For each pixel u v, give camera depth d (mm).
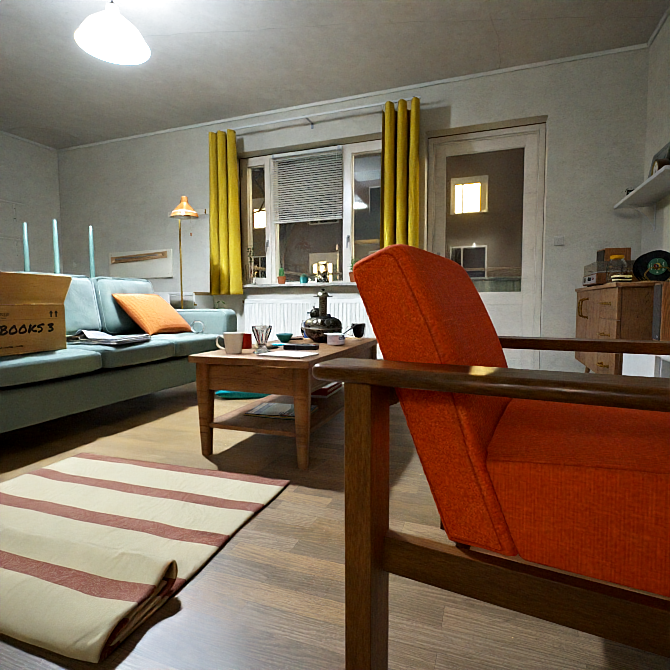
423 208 3739
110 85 3666
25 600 880
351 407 654
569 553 594
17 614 854
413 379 590
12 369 1706
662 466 555
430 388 583
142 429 2213
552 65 3325
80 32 2304
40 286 1908
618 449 609
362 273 727
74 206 5162
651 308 2164
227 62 3327
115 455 1836
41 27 2887
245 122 4285
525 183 3648
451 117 3608
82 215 5127
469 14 2784
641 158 3167
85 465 1704
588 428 701
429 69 3444
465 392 563
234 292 4175
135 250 4882
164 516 1297
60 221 5257
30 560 1012
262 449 1903
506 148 3687
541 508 608
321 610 905
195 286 4628
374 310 720
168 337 2698
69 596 886
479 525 655
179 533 1200
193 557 1079
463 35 3004
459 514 668
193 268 4621
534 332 3653
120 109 4122
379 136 3923
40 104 4005
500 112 3475
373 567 666
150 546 1137
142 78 3555
